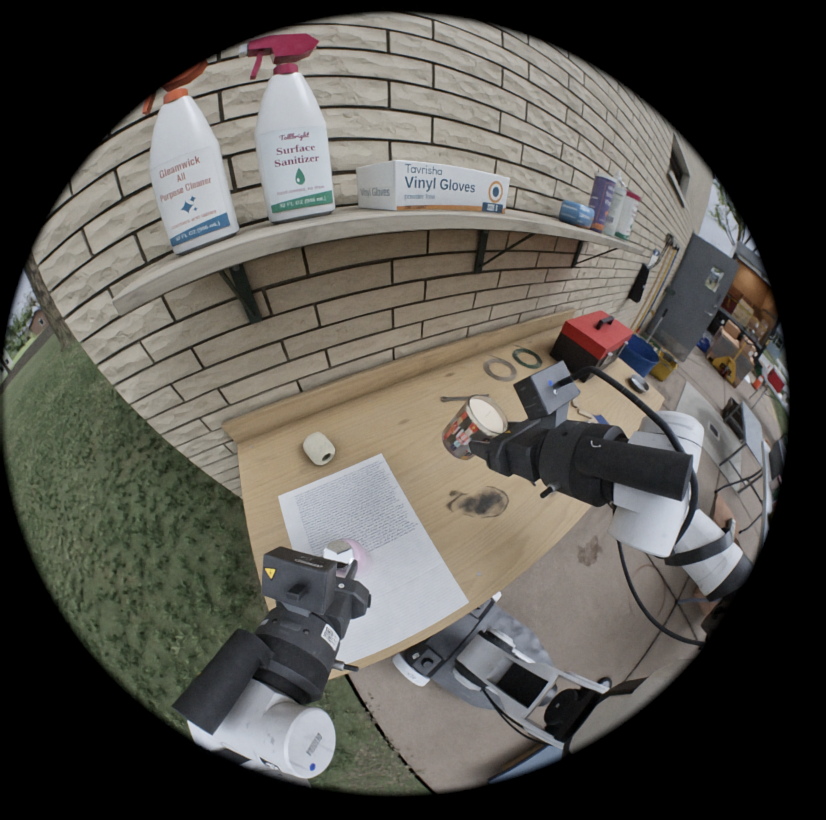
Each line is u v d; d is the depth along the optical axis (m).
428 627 0.363
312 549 0.470
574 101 0.267
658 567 0.883
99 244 0.185
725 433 1.481
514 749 0.357
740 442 1.329
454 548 0.472
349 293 0.546
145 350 0.368
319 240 0.230
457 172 0.257
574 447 0.200
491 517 0.514
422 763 0.370
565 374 0.234
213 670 0.082
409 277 0.575
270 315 0.489
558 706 0.206
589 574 0.992
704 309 1.806
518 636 0.742
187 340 0.410
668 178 0.588
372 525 0.511
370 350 0.690
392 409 0.739
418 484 0.578
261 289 0.439
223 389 0.538
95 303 0.239
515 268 0.722
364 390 0.765
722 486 0.997
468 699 0.564
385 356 0.735
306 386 0.668
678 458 0.096
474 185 0.283
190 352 0.431
